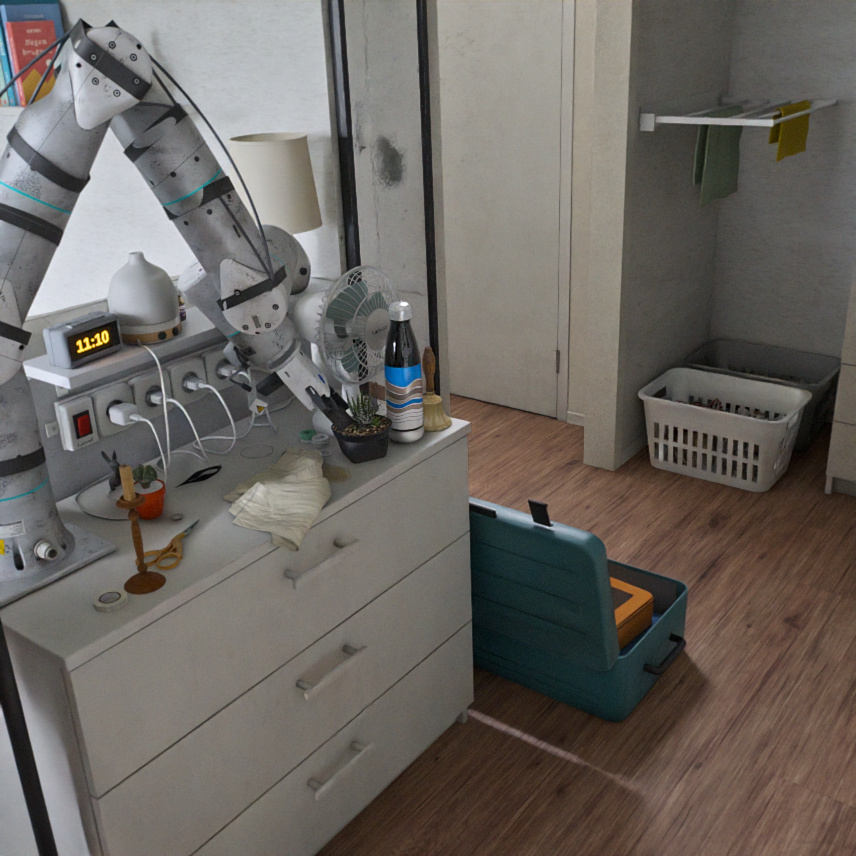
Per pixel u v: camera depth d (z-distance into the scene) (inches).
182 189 54.96
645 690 90.02
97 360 64.62
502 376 155.04
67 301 107.91
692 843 74.99
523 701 90.94
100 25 89.60
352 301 72.38
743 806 78.20
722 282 149.47
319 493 64.38
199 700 59.39
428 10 83.53
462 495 78.70
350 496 66.71
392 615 74.22
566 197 137.61
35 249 50.50
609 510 124.13
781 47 133.43
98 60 48.36
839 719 87.06
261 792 66.00
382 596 72.64
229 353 67.23
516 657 91.49
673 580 95.52
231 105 83.09
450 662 82.68
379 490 69.62
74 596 55.97
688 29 125.19
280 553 62.53
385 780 78.28
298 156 73.24
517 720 88.57
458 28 139.08
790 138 124.10
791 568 110.06
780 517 120.79
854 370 117.97
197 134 55.05
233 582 59.64
